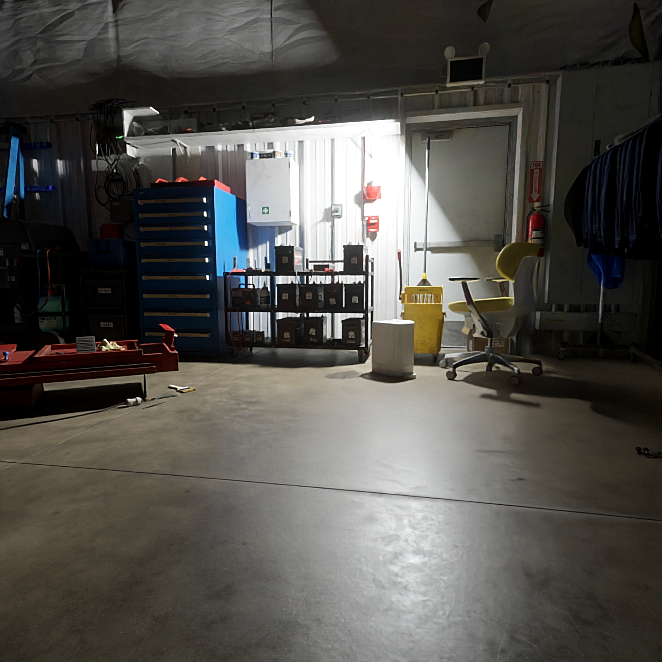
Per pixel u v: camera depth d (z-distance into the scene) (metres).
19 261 3.924
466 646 0.832
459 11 4.054
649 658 0.814
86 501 1.377
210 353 3.894
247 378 3.088
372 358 3.263
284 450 1.775
